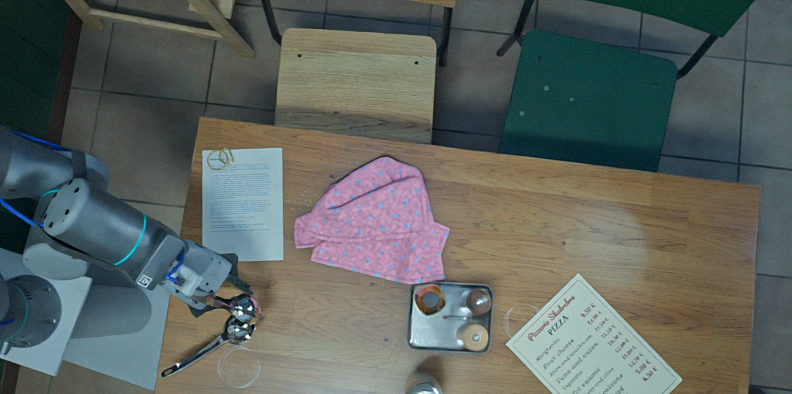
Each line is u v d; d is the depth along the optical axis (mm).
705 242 1589
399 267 1569
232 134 1624
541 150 1917
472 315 1546
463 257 1587
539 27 2435
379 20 2441
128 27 2440
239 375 1556
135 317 2176
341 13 2443
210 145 1621
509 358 1559
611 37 2429
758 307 2313
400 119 1929
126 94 2412
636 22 2436
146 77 2418
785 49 2422
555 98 1935
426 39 1957
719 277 1579
